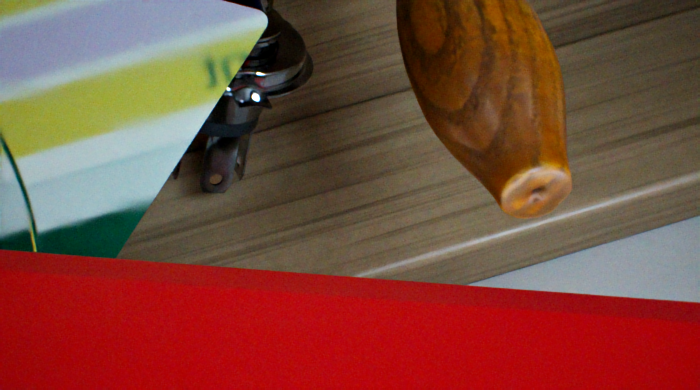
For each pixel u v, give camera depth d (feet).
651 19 1.708
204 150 1.675
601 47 1.690
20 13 0.798
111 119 0.859
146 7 0.814
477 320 0.401
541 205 1.020
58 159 0.870
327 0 1.591
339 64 1.652
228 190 1.641
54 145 0.862
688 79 1.652
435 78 1.044
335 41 1.630
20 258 0.413
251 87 1.461
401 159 1.637
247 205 1.628
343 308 0.400
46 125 0.851
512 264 1.602
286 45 1.505
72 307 0.390
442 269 1.582
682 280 1.595
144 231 1.624
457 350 0.388
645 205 1.589
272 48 1.490
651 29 1.696
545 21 1.679
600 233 1.602
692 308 0.420
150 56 0.836
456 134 1.032
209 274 0.414
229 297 0.400
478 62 1.029
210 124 1.504
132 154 0.880
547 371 0.383
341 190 1.624
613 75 1.667
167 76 0.848
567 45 1.698
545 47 1.049
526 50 1.035
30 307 0.388
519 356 0.388
